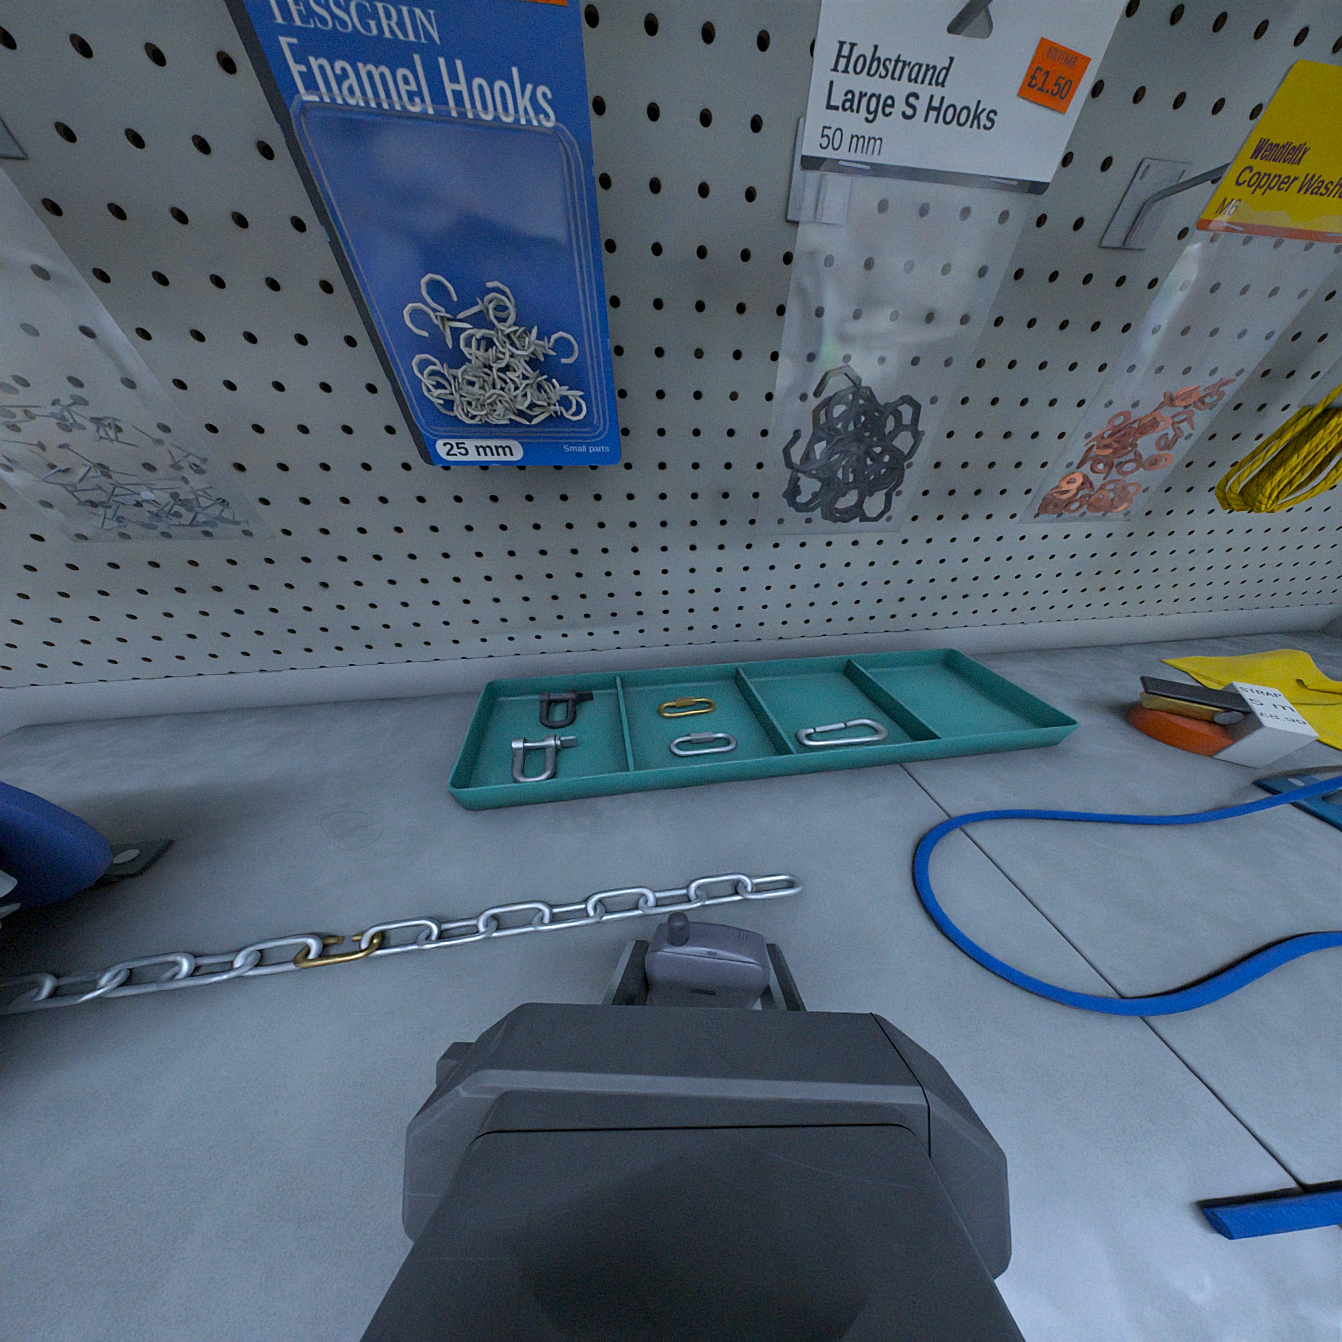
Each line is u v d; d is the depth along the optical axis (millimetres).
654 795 320
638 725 388
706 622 428
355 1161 159
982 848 282
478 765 339
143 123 180
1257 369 327
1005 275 261
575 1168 70
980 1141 81
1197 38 206
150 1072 180
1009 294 269
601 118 197
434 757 355
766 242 235
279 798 314
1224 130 230
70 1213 148
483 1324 52
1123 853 279
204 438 260
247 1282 136
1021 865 270
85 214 194
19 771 337
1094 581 470
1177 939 231
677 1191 67
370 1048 188
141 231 200
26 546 288
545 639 413
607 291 240
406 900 247
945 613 471
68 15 161
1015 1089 178
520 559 349
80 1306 132
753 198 222
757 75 195
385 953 219
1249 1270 140
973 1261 58
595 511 329
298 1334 129
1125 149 230
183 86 175
